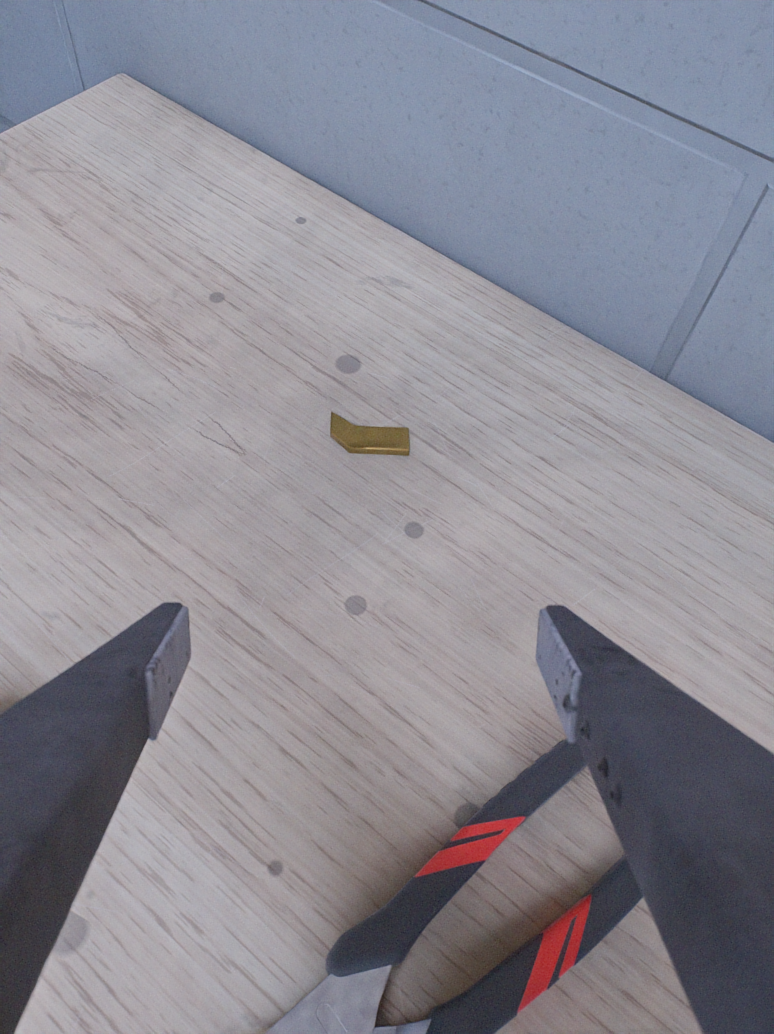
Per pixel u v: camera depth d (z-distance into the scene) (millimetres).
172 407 336
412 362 358
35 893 84
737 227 299
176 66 439
